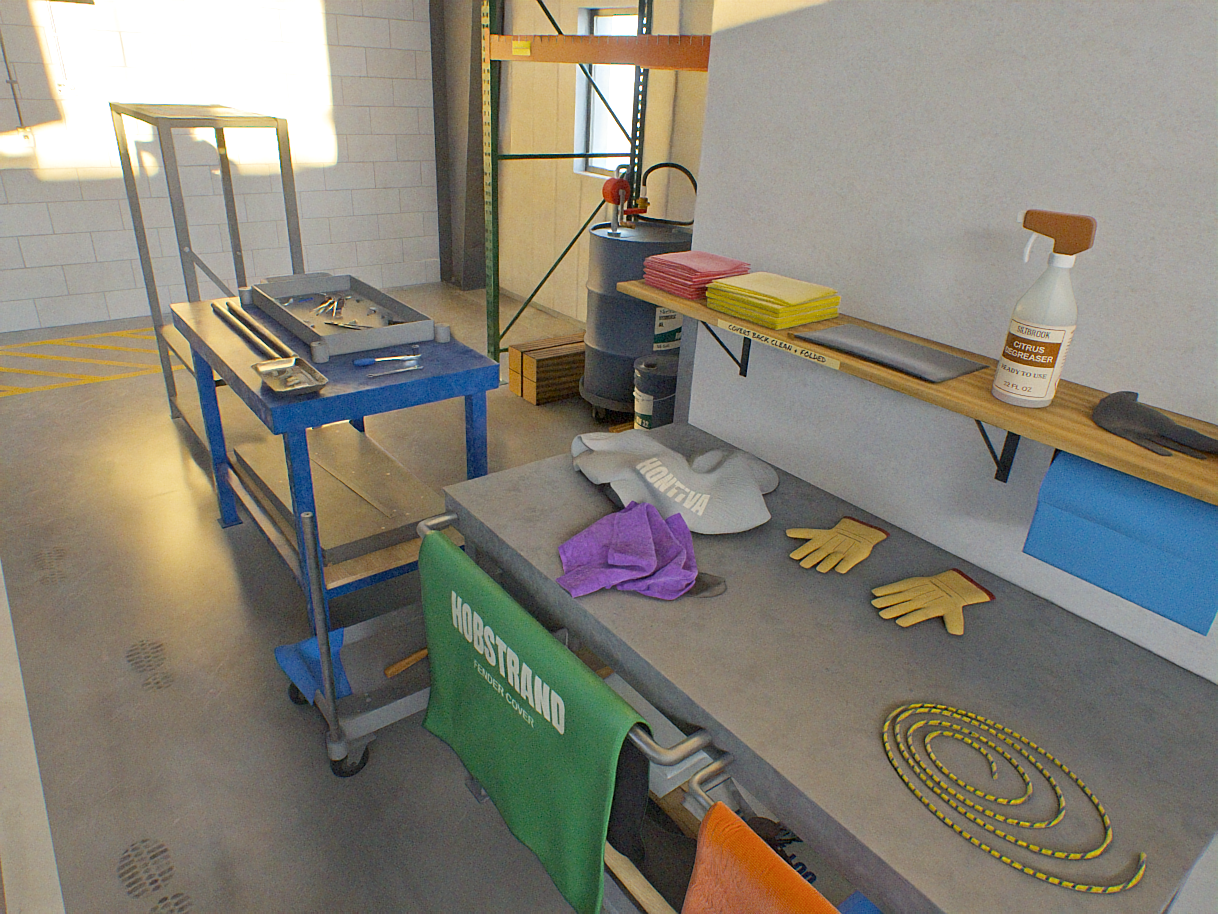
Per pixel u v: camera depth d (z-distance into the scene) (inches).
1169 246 47.34
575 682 49.78
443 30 248.52
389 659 93.46
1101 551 45.98
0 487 136.22
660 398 148.71
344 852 76.79
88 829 77.68
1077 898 36.41
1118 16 46.69
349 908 71.75
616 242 154.58
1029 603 57.40
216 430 122.04
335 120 239.23
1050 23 49.54
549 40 144.76
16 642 101.32
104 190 210.50
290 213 128.98
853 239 64.06
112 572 115.80
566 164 225.66
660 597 55.43
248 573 117.22
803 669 49.72
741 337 76.11
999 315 56.23
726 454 68.43
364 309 115.01
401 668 91.13
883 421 65.80
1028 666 51.05
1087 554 46.64
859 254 63.94
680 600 55.64
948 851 38.33
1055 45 49.60
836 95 62.28
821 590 57.59
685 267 68.12
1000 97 52.84
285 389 83.56
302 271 133.54
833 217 65.05
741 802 73.54
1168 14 44.83
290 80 227.85
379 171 252.88
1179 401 48.78
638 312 158.90
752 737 44.36
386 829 79.31
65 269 211.65
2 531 124.05
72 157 203.78
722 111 71.57
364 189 252.08
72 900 71.16
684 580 56.87
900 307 62.17
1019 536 58.85
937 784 42.00
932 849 38.39
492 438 163.99
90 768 84.24
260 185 233.19
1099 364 51.85
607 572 56.06
